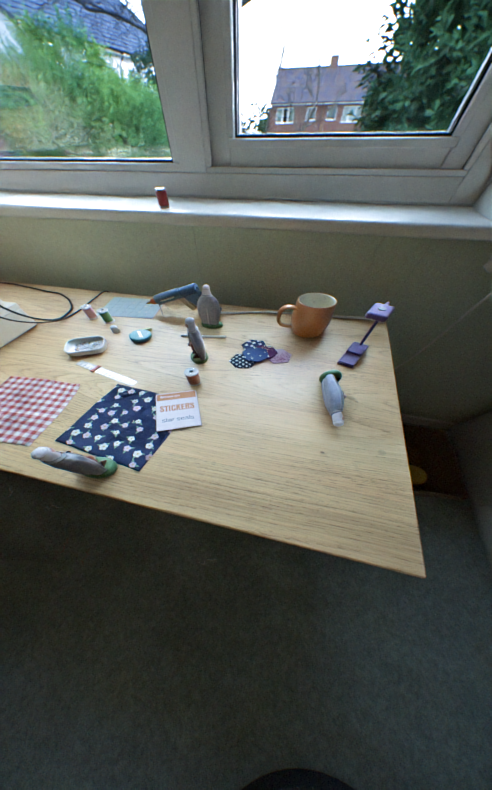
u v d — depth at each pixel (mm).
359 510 298
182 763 559
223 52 430
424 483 971
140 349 514
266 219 505
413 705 610
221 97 478
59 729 593
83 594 762
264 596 753
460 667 651
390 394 422
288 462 341
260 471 332
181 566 807
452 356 756
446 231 456
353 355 477
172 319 591
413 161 498
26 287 712
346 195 559
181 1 387
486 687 628
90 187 665
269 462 341
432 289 584
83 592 765
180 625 712
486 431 886
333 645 681
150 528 884
